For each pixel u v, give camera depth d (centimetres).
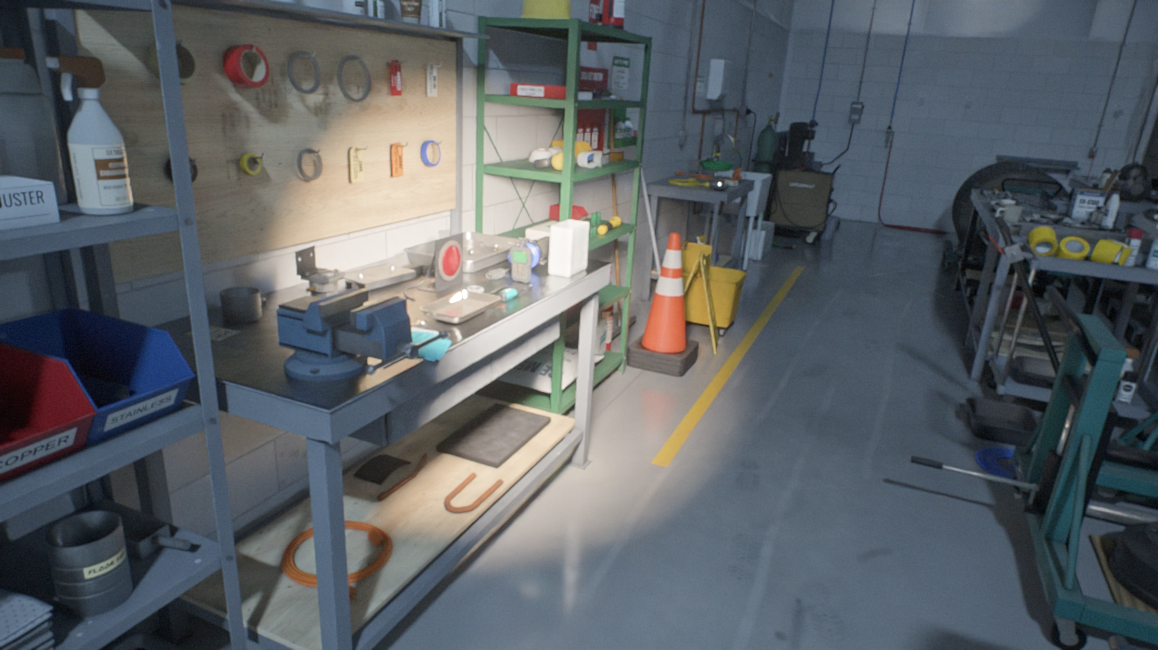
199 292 149.3
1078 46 855.9
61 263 167.0
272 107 210.2
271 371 167.7
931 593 248.5
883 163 975.4
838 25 951.5
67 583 143.8
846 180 1000.1
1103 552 274.8
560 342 327.6
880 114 960.5
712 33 632.2
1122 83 848.9
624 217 512.8
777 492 305.6
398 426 188.8
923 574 258.2
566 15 303.3
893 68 939.6
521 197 367.4
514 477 266.2
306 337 165.9
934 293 644.3
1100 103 862.5
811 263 730.7
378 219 262.6
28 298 163.1
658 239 597.7
